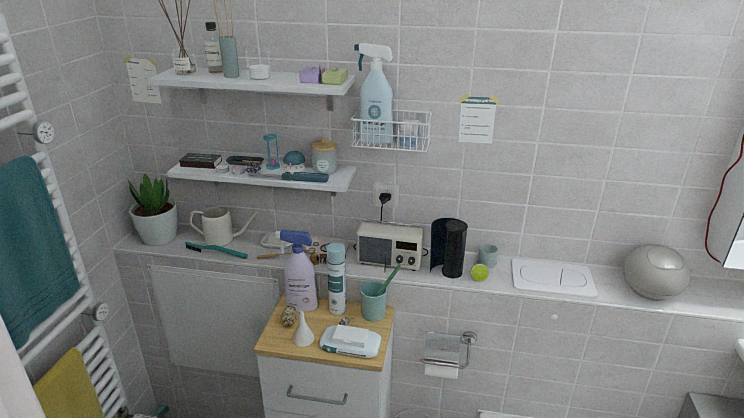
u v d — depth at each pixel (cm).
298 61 145.0
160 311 174.9
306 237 141.8
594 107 136.2
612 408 159.1
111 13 148.4
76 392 137.9
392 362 166.9
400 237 150.6
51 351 144.0
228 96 154.0
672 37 125.1
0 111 121.1
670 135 136.1
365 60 141.4
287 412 150.3
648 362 148.4
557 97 136.7
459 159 150.1
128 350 179.8
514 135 143.7
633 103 134.0
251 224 174.9
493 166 149.2
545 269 155.3
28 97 117.6
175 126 162.2
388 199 156.9
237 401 190.6
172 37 148.4
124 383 179.2
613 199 147.3
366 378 137.2
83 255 153.2
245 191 169.0
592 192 147.5
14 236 113.6
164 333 179.8
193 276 163.7
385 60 140.4
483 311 150.5
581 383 156.6
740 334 138.5
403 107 145.7
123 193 169.2
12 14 122.0
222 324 171.6
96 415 147.5
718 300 143.6
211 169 154.6
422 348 161.7
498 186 151.9
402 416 178.1
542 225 155.3
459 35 133.8
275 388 145.7
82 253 152.7
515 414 167.8
